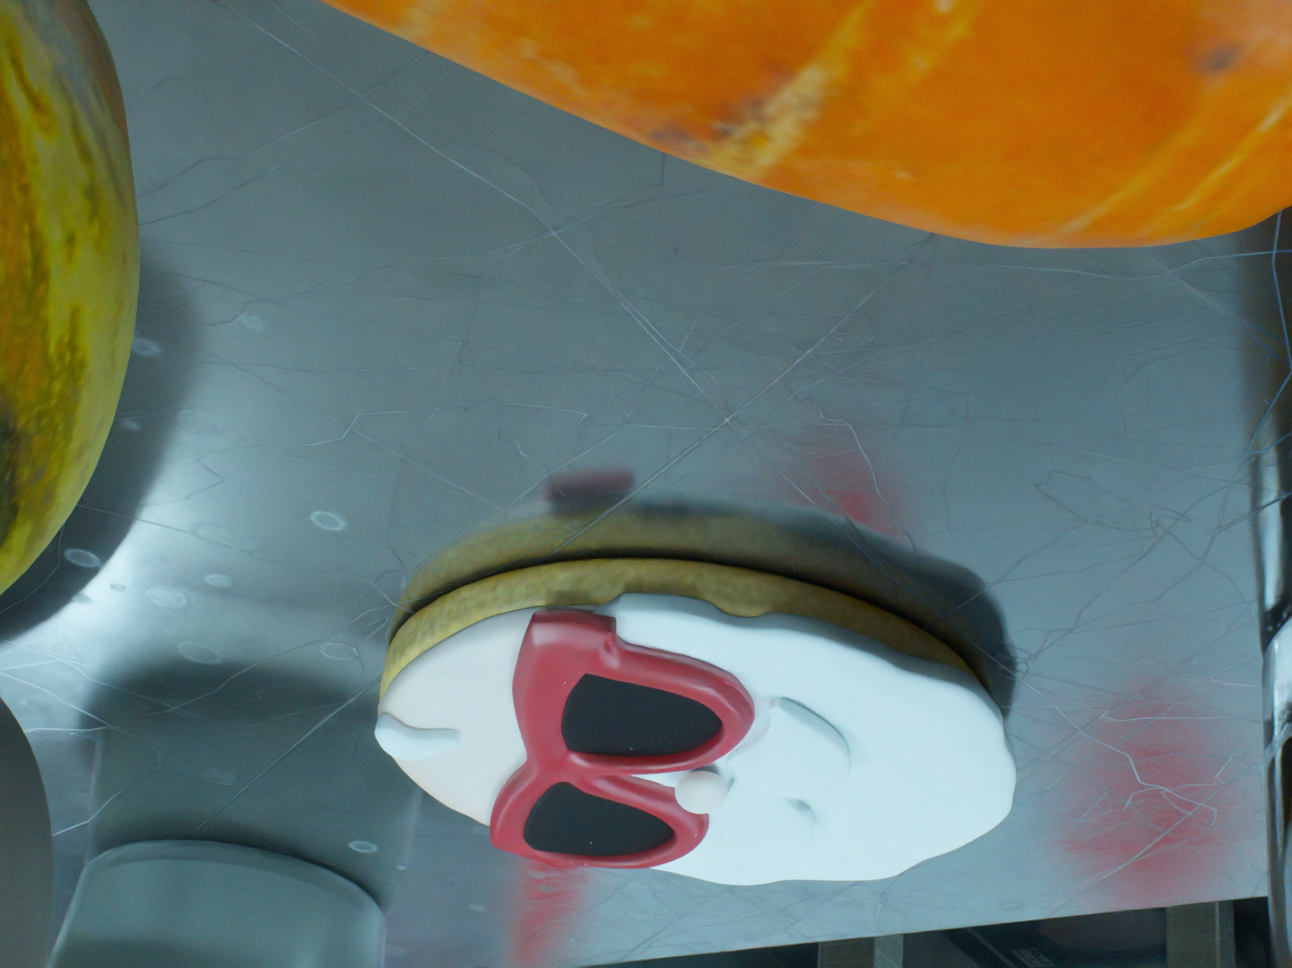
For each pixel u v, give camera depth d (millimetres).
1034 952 2217
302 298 225
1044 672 279
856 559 259
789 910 359
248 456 253
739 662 263
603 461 246
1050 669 278
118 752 331
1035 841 324
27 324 143
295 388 240
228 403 244
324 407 243
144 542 274
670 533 258
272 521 266
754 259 212
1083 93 100
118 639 298
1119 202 108
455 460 249
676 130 112
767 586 262
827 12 100
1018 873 335
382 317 227
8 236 139
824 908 356
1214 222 112
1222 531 245
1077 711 287
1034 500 244
